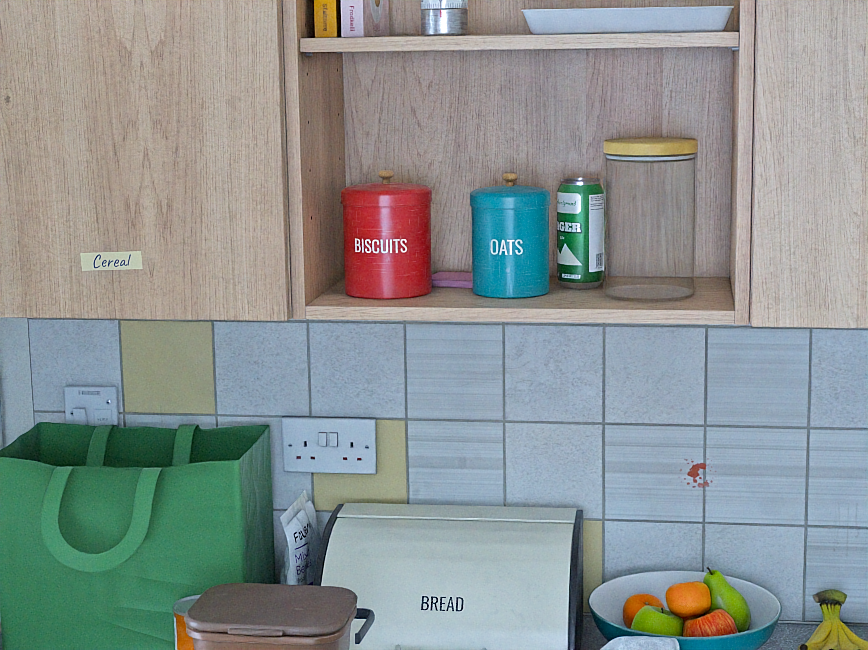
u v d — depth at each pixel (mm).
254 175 2116
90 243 2167
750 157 2036
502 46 2069
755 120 2013
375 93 2377
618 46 2048
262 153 2109
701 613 2246
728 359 2384
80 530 2323
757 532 2425
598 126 2337
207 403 2520
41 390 2558
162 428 2472
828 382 2368
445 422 2467
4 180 2169
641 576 2397
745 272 2062
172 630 2326
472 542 2306
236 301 2151
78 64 2125
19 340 2553
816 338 2360
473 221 2210
